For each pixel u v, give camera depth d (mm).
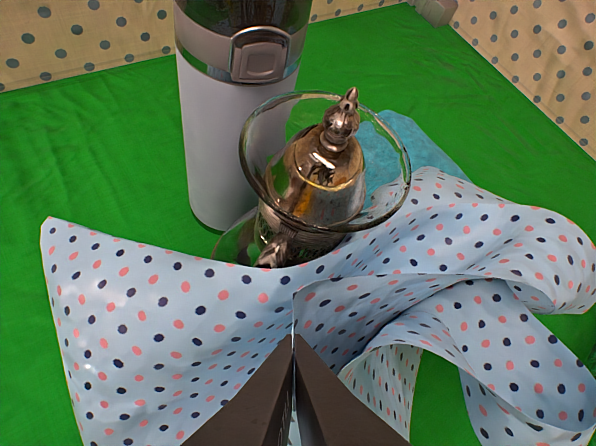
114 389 196
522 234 222
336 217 176
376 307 187
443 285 189
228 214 347
